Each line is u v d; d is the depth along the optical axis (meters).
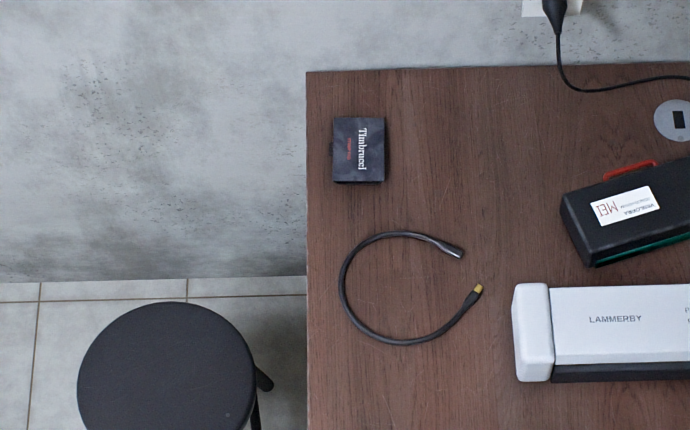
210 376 2.260
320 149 2.123
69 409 2.712
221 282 2.841
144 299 2.825
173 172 2.481
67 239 2.689
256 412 2.531
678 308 1.900
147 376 2.262
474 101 2.161
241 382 2.252
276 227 2.666
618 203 2.009
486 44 2.169
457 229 2.052
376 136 2.115
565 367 1.900
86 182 2.504
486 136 2.130
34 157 2.426
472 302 1.984
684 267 2.017
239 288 2.834
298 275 2.845
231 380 2.255
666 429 1.898
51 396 2.725
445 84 2.177
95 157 2.431
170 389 2.251
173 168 2.469
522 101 2.160
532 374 1.900
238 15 2.090
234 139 2.391
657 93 2.164
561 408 1.915
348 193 2.085
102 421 2.223
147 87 2.249
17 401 2.721
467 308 1.982
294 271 2.829
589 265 2.004
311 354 1.959
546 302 1.906
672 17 2.118
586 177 2.093
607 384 1.931
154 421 2.224
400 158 2.113
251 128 2.362
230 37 2.138
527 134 2.131
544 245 2.038
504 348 1.959
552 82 2.177
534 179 2.092
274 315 2.804
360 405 1.921
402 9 2.087
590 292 1.913
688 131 2.127
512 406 1.917
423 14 2.099
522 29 2.137
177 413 2.230
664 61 2.219
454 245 2.040
